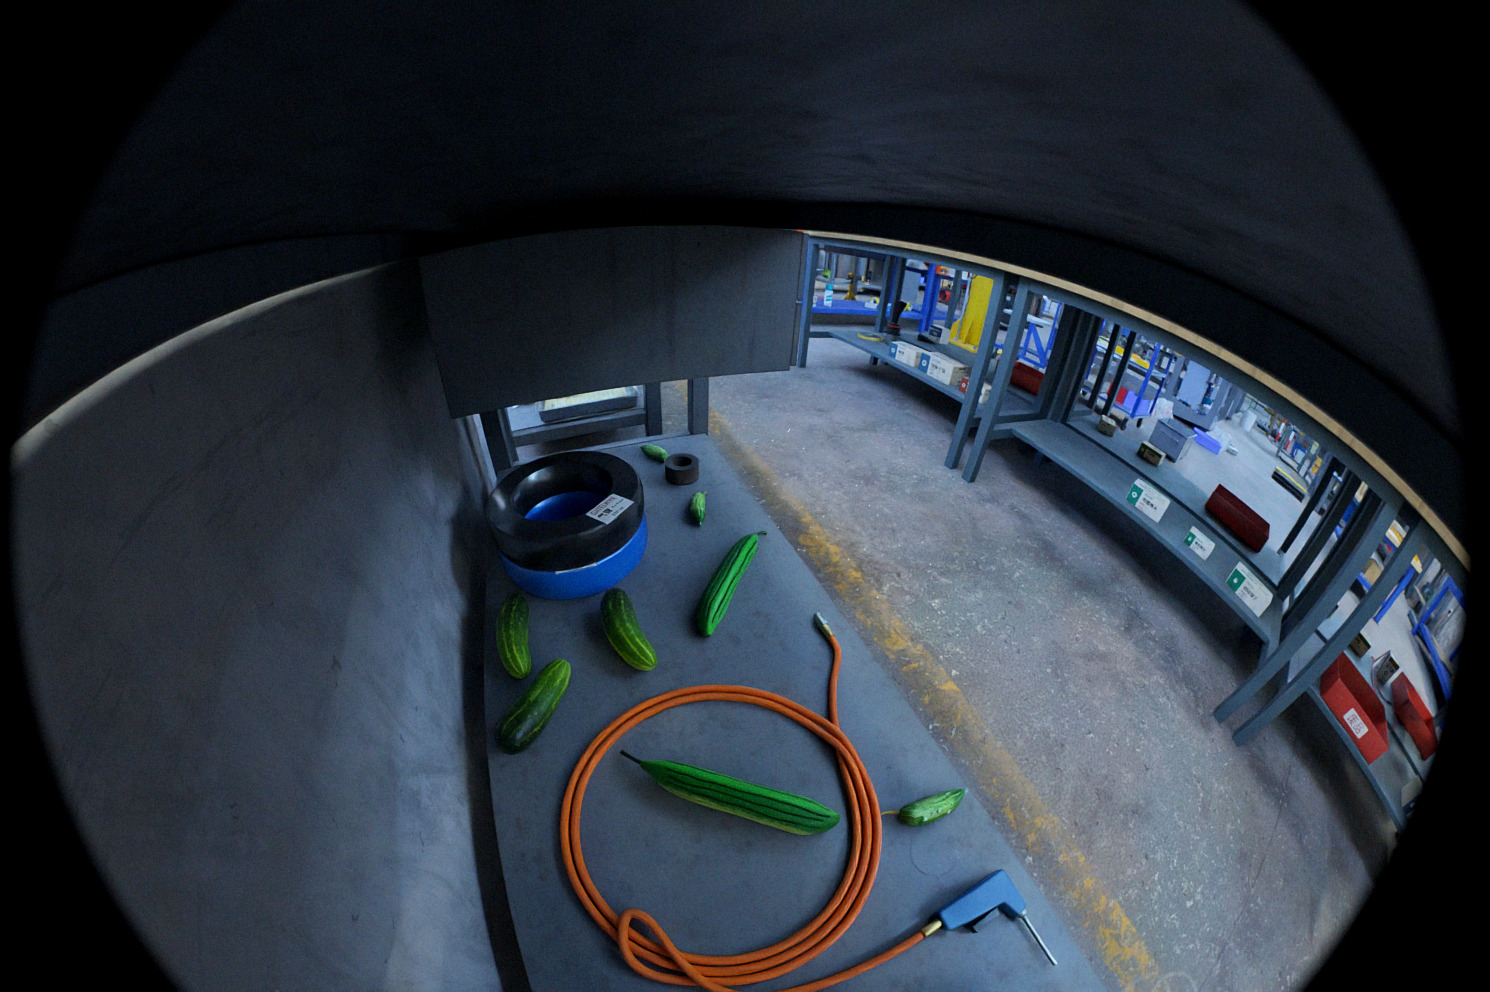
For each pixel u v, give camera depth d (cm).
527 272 44.7
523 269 44.2
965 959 28.0
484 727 61.0
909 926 32.6
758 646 65.8
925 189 23.7
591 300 50.5
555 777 46.3
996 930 30.2
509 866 35.8
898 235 38.0
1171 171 5.5
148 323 5.1
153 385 8.3
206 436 13.8
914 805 42.9
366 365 40.7
